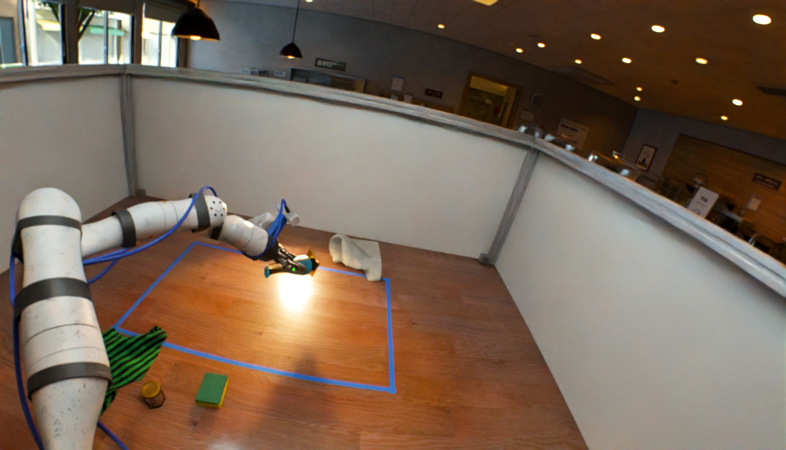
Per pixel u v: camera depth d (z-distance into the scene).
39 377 0.214
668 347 0.517
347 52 5.558
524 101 5.899
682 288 0.517
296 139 1.252
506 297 1.239
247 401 0.632
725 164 3.724
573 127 6.079
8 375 0.461
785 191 2.749
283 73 5.712
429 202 1.373
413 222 1.417
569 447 0.645
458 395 0.767
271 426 0.593
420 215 1.401
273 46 5.482
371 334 0.919
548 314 0.979
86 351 0.260
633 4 1.711
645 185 5.469
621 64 3.287
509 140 1.244
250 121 1.216
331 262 1.221
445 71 5.696
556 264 0.995
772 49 1.270
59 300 0.268
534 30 3.297
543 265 1.071
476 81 9.261
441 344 0.934
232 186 1.343
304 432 0.600
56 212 0.325
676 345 0.500
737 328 0.383
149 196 1.361
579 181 0.941
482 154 1.274
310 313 0.944
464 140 1.249
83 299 0.298
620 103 5.796
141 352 0.646
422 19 4.388
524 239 1.241
